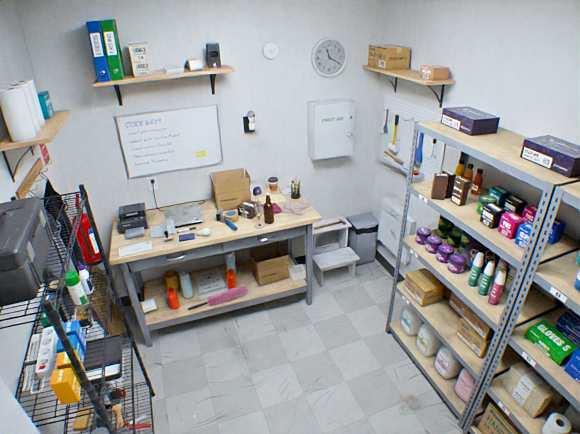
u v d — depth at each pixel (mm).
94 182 2741
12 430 848
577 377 1488
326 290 3460
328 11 2754
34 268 1089
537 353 1651
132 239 2606
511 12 1843
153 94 2608
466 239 2289
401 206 3259
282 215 2858
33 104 1683
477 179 2165
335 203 3614
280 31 2707
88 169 2682
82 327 1584
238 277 3261
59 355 1318
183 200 3062
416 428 2265
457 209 2063
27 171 1924
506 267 2041
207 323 3123
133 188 2869
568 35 1581
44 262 1211
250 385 2591
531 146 1593
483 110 2194
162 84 2599
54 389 1219
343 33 2874
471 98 2264
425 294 2468
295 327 3069
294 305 3296
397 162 3040
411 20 2622
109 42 2138
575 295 1413
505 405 1843
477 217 1981
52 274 2028
